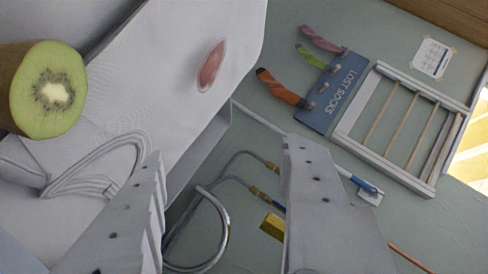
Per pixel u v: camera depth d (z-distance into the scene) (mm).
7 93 117
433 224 1082
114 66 201
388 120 1237
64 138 203
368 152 1138
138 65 227
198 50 305
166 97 305
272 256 1038
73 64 155
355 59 1331
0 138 172
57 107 149
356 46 1378
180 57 280
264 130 1217
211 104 422
